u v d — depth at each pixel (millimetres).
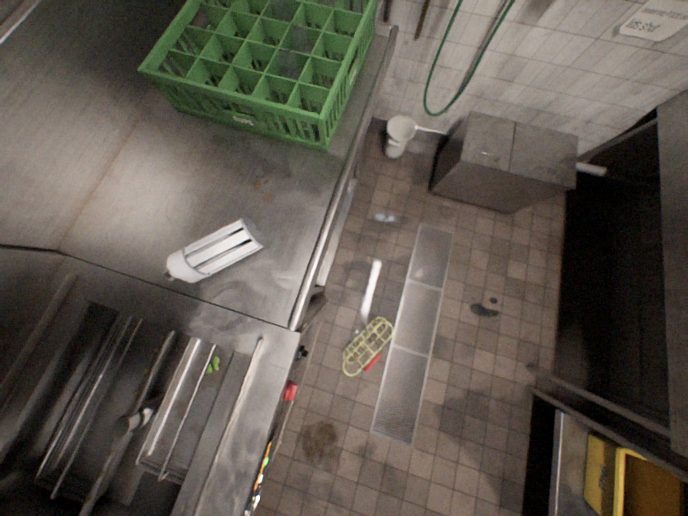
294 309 368
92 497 348
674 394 621
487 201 1258
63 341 378
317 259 388
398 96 1186
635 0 646
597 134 1066
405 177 1399
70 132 386
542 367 1128
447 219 1329
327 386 1111
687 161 742
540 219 1326
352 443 1050
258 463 346
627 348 1081
